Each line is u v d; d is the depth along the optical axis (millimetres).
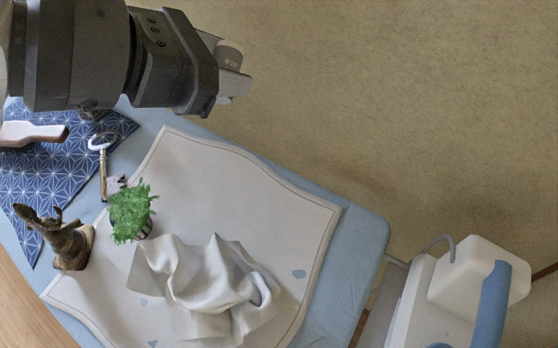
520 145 258
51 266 345
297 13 296
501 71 221
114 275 342
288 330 315
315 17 289
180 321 312
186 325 310
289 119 440
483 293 223
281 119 450
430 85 276
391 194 444
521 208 313
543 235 318
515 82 219
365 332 326
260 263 351
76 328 308
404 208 451
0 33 123
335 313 323
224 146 432
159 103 240
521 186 291
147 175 412
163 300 329
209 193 397
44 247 358
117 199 337
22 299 1026
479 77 238
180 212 383
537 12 167
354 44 290
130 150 435
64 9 153
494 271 226
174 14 260
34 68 147
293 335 312
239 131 540
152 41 214
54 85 163
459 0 201
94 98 194
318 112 397
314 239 365
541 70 195
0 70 137
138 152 433
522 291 218
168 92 237
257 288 319
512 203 317
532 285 381
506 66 214
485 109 257
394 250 569
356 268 347
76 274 340
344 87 341
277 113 444
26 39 142
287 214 381
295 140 472
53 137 401
